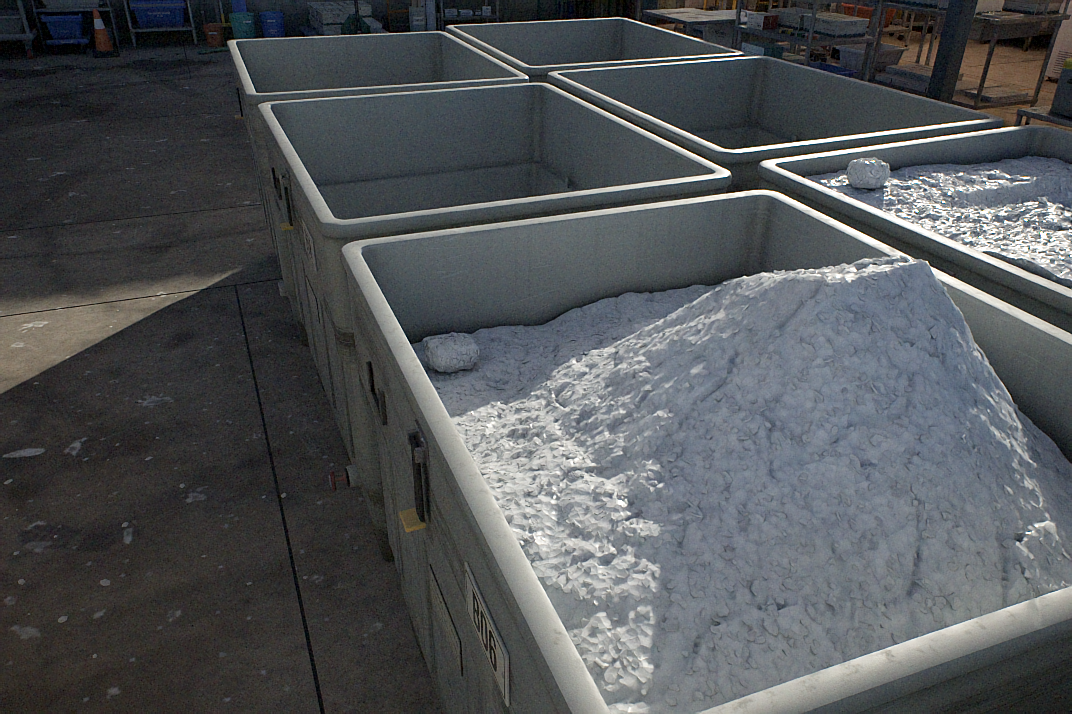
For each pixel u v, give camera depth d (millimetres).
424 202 3337
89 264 4503
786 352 1316
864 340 1285
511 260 1955
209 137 6798
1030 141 2737
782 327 1350
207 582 2453
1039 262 1715
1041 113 5034
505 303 2003
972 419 1279
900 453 1212
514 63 3732
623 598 1114
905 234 1922
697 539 1181
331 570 2496
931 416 1247
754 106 3965
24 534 2635
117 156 6292
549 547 1214
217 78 8870
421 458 1271
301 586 2439
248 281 4326
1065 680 971
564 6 11920
